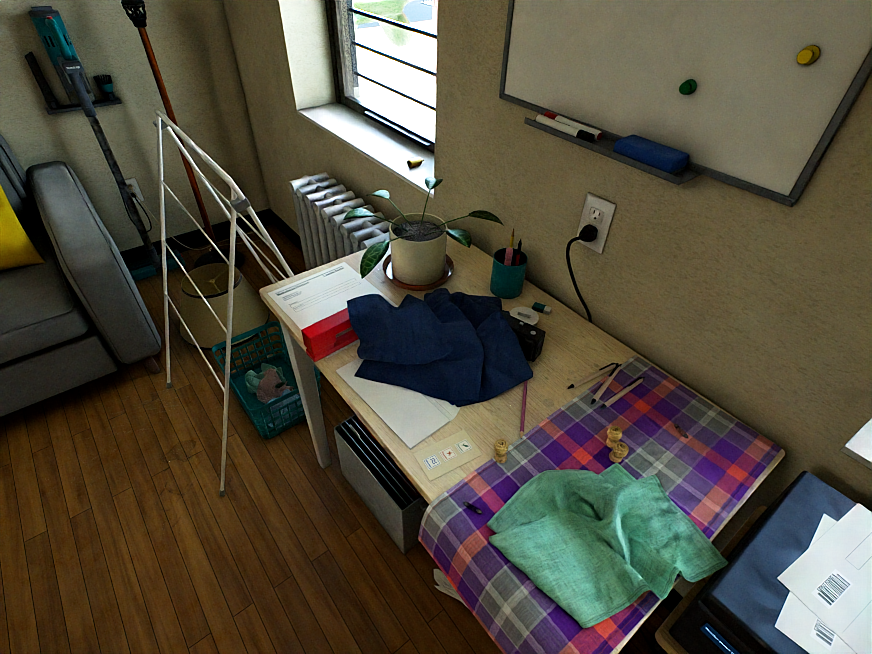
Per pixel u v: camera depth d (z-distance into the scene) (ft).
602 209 3.241
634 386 3.155
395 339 3.173
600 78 2.888
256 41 6.592
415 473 2.668
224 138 7.953
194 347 6.755
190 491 5.154
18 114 6.279
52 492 5.117
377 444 4.759
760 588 2.148
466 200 4.371
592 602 2.190
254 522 4.918
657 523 2.415
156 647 4.108
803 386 2.693
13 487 5.151
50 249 5.998
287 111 6.705
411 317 3.241
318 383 5.764
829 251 2.347
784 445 2.917
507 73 3.417
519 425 2.929
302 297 3.797
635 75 2.720
